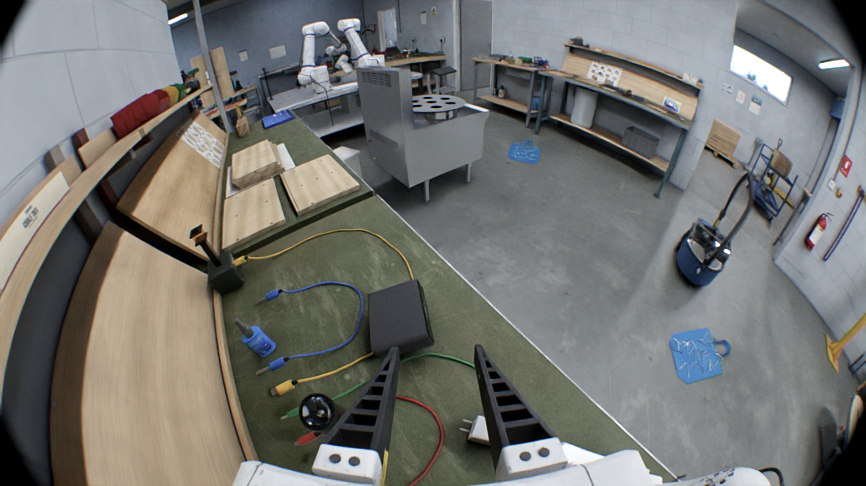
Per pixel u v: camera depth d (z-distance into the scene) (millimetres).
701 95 1599
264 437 289
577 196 2174
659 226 1840
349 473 65
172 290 378
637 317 1264
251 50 4983
